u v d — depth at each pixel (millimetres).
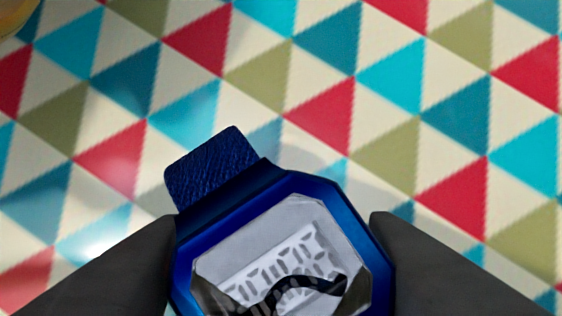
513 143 134
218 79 140
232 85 139
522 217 130
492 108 136
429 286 73
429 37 140
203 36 142
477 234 129
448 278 75
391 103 137
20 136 138
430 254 83
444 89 137
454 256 82
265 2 144
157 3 145
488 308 67
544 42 139
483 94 137
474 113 136
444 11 142
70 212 133
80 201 134
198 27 143
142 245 87
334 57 140
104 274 77
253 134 136
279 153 135
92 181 135
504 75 138
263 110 137
